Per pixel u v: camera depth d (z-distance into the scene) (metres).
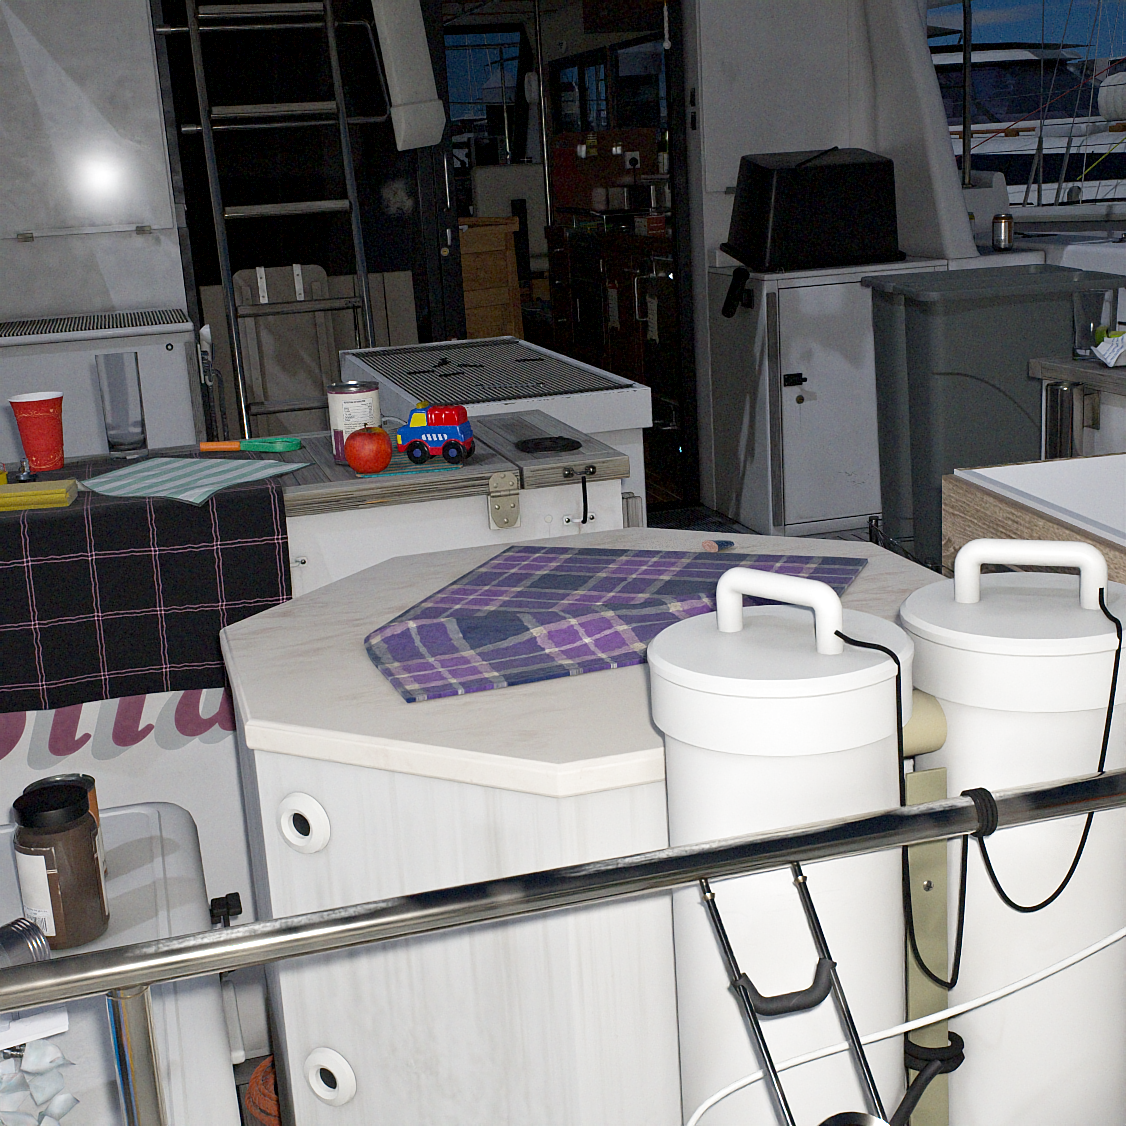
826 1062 1.131
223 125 4.782
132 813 1.956
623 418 3.590
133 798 2.186
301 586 2.185
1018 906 1.125
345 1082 1.429
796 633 1.149
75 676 2.076
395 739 1.316
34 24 4.672
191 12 4.729
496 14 8.579
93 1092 1.364
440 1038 1.372
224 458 2.412
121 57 4.755
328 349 5.168
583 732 1.306
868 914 1.118
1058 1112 1.202
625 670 1.455
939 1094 1.231
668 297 5.825
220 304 5.092
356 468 2.217
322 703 1.416
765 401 5.060
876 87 5.418
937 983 1.208
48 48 4.696
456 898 0.980
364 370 4.223
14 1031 1.265
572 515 2.270
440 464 2.262
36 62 4.696
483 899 0.983
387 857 1.351
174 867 1.798
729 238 5.276
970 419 3.828
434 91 4.969
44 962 0.926
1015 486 2.056
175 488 2.179
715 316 5.388
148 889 1.744
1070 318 3.782
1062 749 1.130
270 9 4.764
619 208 7.380
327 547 2.183
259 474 2.260
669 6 5.302
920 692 1.179
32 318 4.857
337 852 1.377
